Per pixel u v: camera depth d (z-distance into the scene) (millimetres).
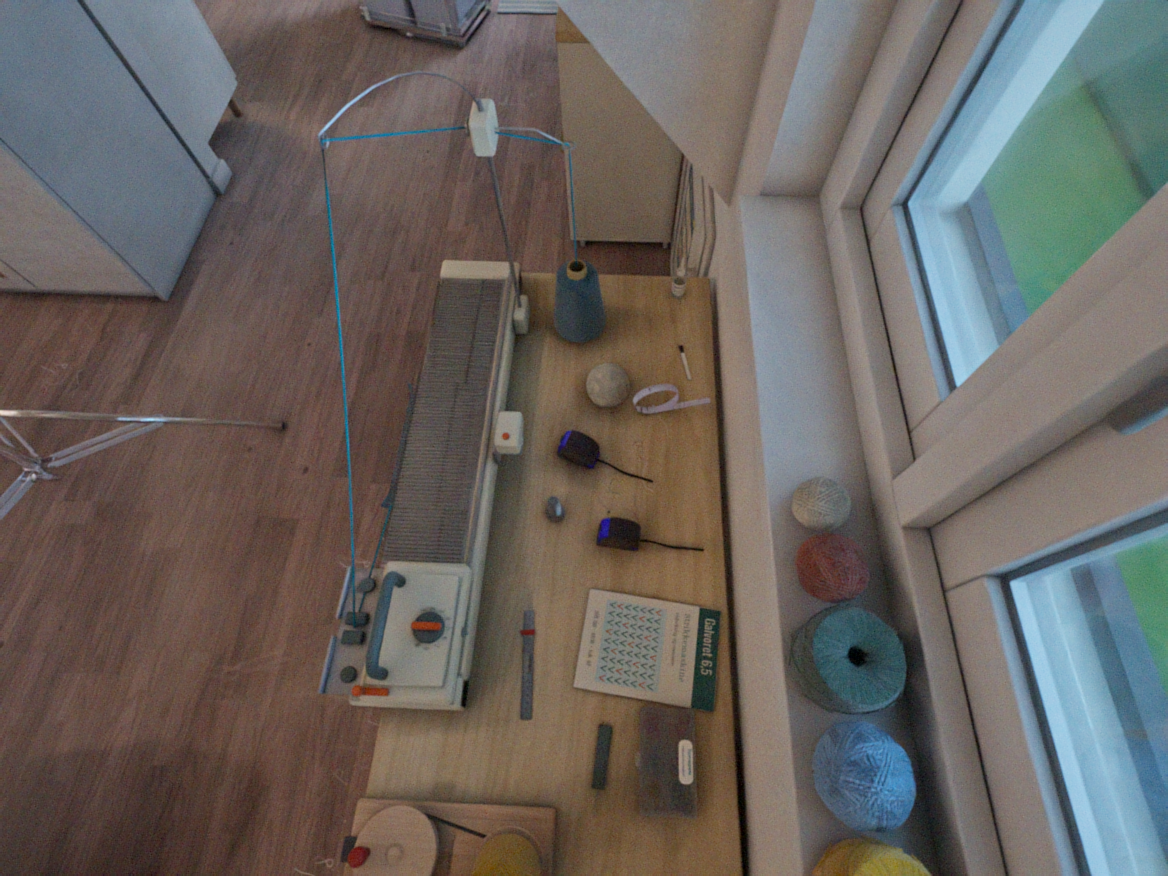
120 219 1959
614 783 827
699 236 1406
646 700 872
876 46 680
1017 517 464
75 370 2037
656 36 850
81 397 1988
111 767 1497
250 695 1567
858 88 724
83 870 1402
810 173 833
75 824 1444
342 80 2750
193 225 2288
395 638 816
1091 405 368
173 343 2085
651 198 2045
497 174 2458
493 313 1125
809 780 533
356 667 831
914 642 550
